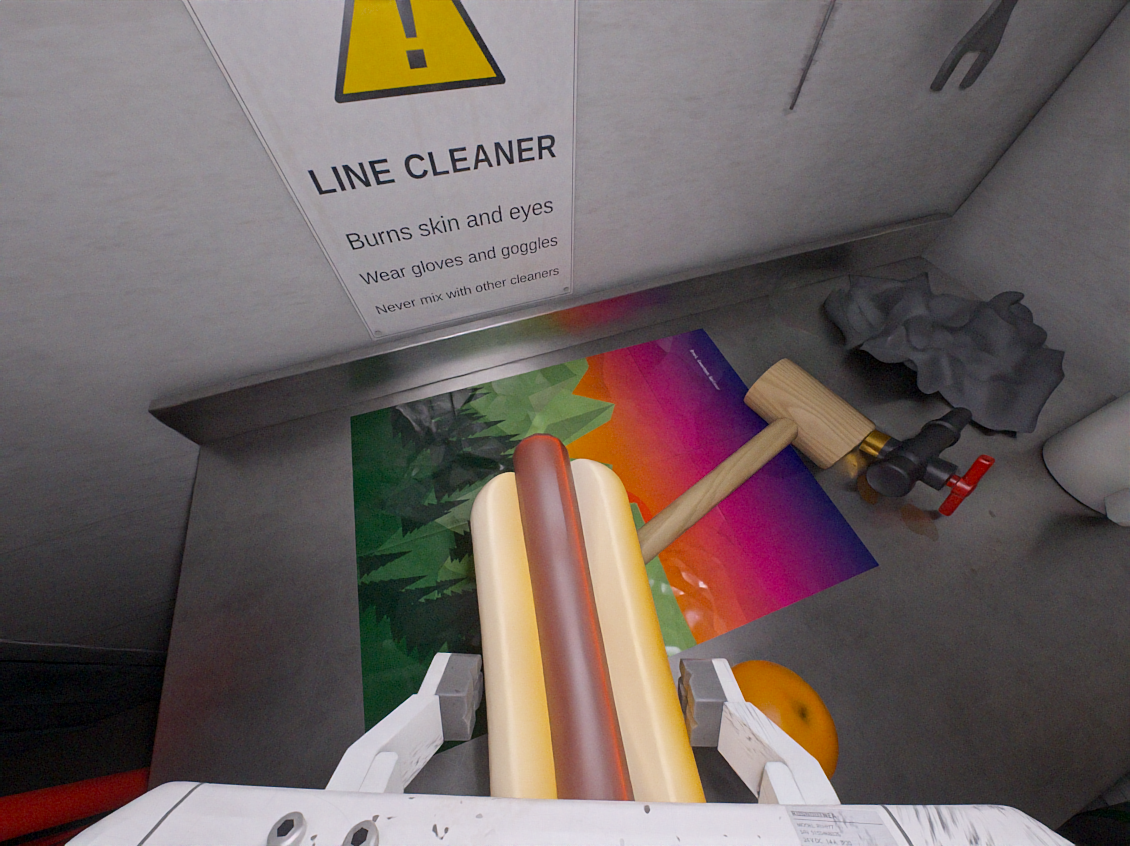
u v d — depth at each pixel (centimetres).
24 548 43.1
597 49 26.0
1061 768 25.3
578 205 34.5
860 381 43.8
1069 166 43.8
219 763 25.0
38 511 39.7
